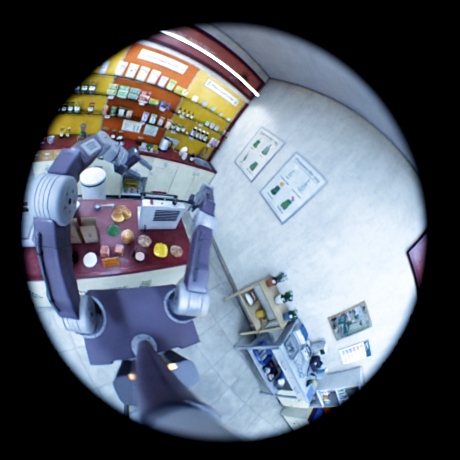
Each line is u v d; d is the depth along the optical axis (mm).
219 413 664
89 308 184
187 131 1779
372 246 739
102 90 557
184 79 1011
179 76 945
